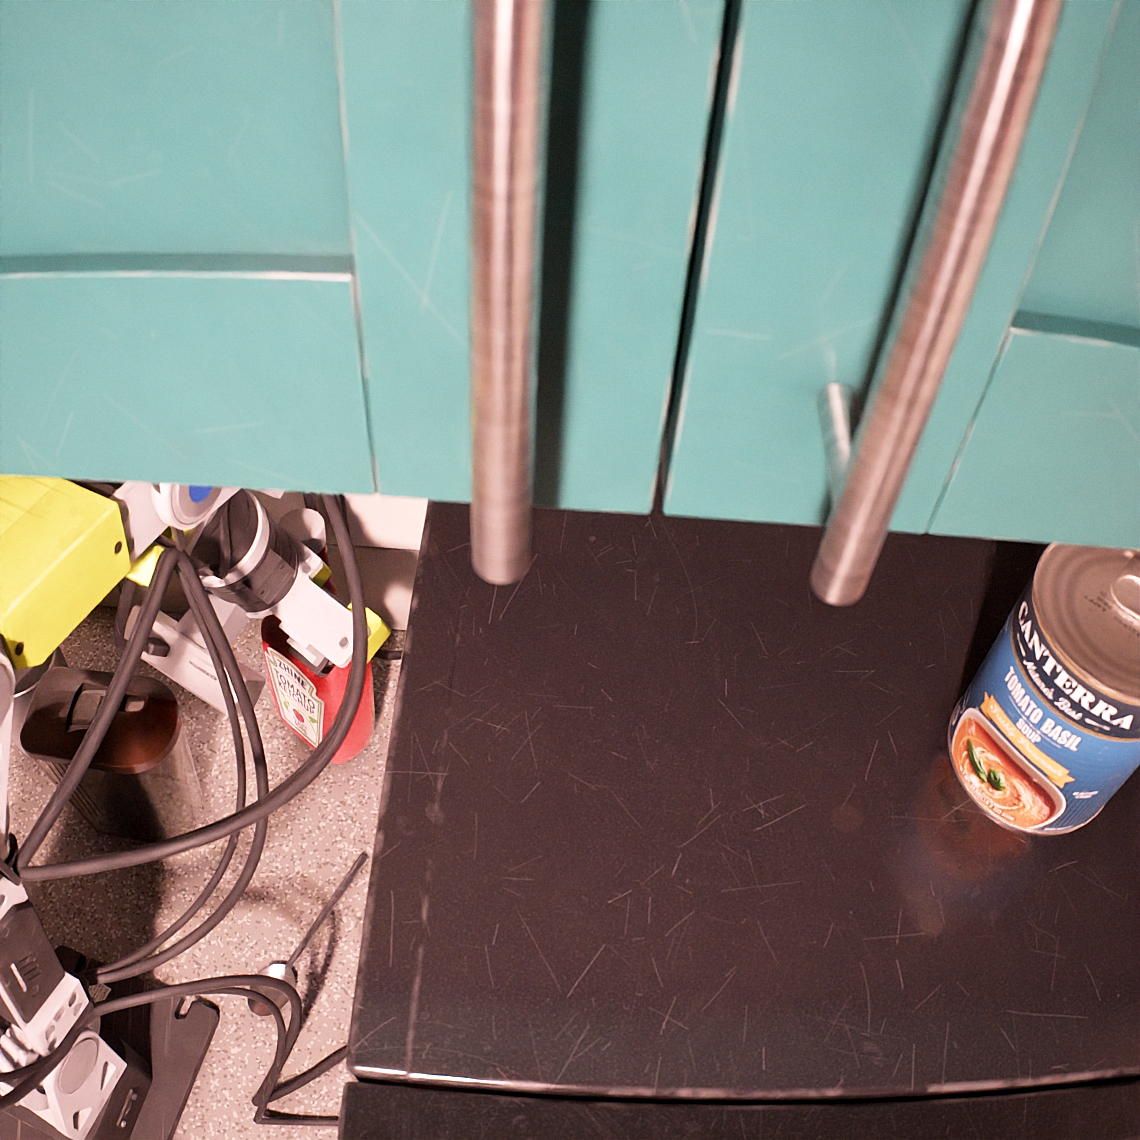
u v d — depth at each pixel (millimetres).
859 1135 388
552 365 248
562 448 268
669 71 191
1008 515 279
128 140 212
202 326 242
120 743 643
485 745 490
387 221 219
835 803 480
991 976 429
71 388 257
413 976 422
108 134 210
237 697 539
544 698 508
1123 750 413
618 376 249
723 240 220
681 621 539
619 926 440
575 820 470
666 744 496
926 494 274
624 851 462
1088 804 451
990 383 245
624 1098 401
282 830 763
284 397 258
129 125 209
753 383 249
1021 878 458
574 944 434
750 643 533
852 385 248
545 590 547
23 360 250
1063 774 434
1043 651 410
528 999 418
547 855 459
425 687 508
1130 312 235
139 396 259
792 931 441
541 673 516
